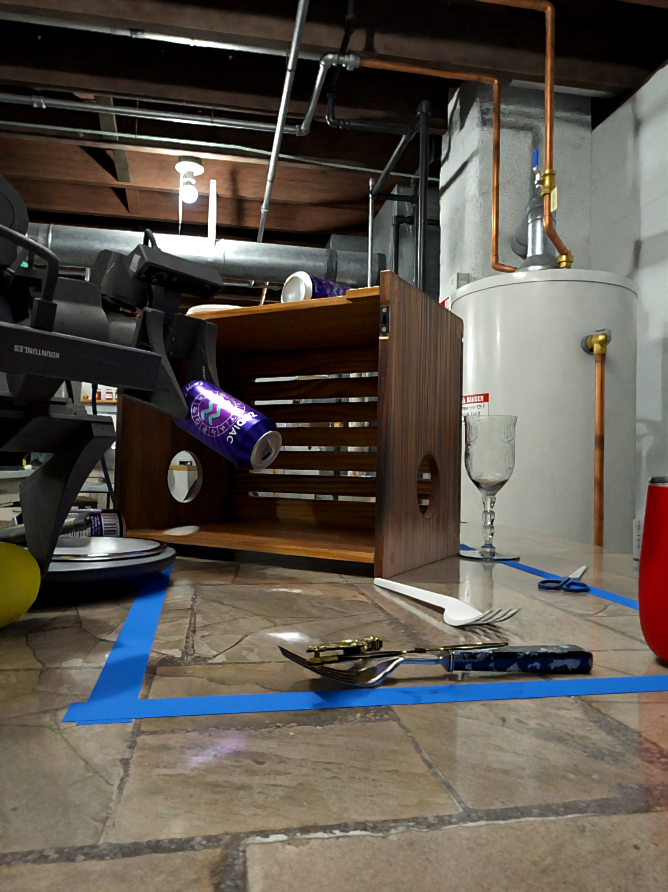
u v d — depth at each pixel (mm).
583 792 243
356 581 675
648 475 2073
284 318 828
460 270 2509
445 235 2708
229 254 3019
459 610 515
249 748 273
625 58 2229
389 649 427
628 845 209
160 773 250
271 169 2732
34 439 447
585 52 2203
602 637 470
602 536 1574
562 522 1631
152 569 579
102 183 3104
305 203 3286
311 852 201
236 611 526
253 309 809
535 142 2416
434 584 668
